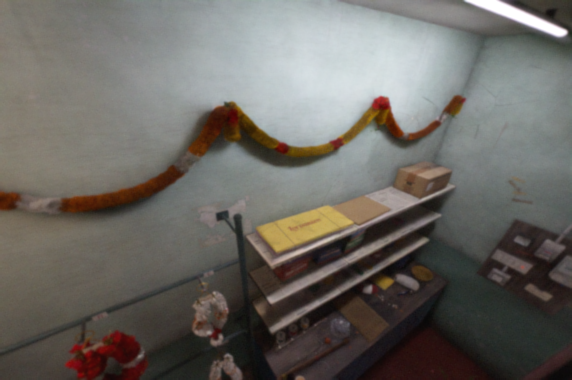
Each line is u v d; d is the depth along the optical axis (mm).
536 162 1347
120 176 694
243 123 760
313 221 1130
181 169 728
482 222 1658
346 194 1377
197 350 1321
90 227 716
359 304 1703
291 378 1206
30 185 594
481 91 1456
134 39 568
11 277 668
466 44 1306
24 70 499
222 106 718
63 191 637
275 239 1000
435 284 1894
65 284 758
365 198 1408
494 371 1895
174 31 602
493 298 1743
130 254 829
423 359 2026
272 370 1319
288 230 1060
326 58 875
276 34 739
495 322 1780
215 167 845
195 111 719
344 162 1225
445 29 1154
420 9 865
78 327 856
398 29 994
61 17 492
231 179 905
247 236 1076
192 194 847
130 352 720
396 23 973
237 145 850
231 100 762
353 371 1595
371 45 958
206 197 884
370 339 1480
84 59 539
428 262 2099
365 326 1555
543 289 1477
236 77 736
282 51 775
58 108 555
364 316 1619
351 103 1052
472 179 1633
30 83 513
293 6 727
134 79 604
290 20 742
